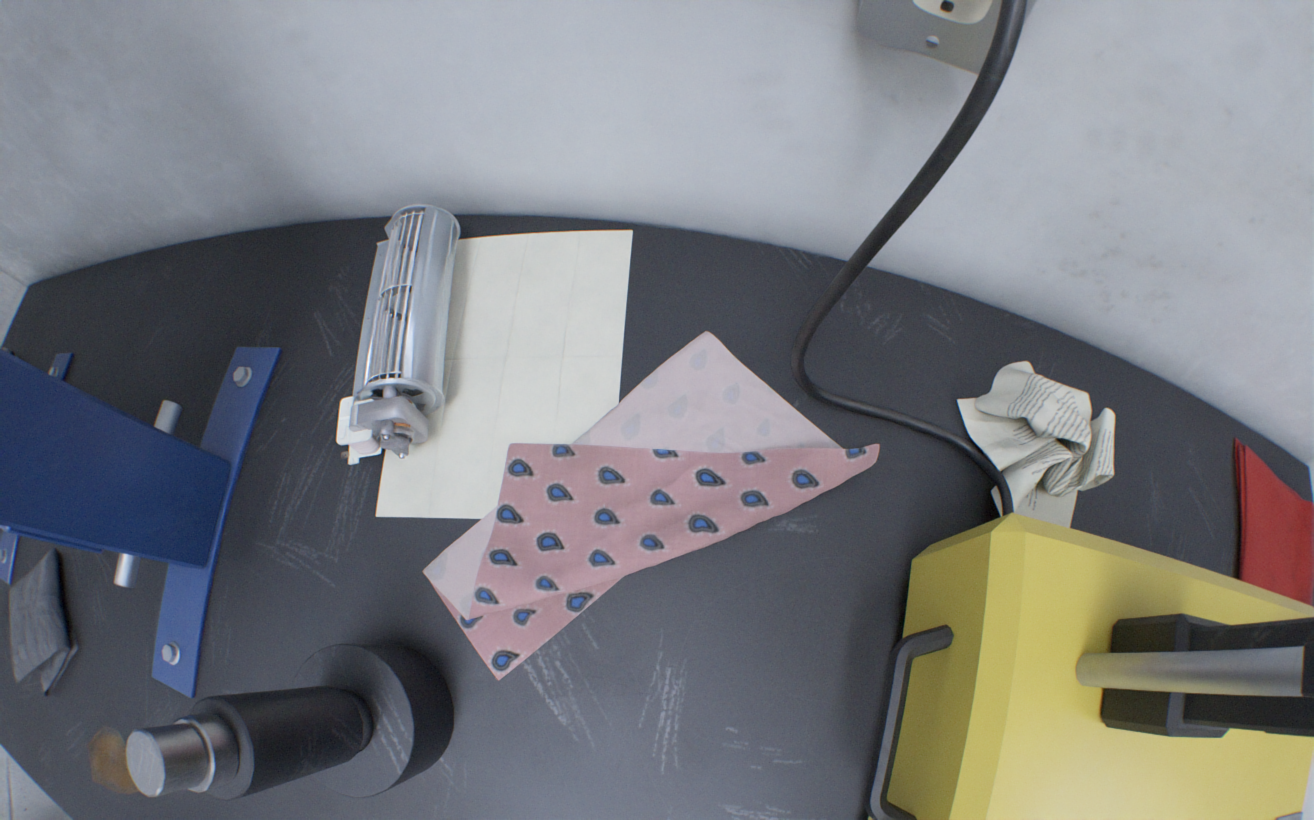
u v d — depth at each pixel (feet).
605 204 1.216
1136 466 1.151
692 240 1.243
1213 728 0.485
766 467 1.099
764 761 1.046
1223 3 0.225
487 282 1.226
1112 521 1.125
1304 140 0.321
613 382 1.176
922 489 1.137
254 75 0.709
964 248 1.079
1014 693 0.659
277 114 0.850
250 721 0.550
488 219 1.264
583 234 1.248
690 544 1.082
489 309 1.212
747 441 1.146
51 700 1.037
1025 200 0.863
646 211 1.224
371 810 1.023
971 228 1.007
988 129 0.730
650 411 1.142
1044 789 0.635
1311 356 0.762
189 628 1.066
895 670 0.797
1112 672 0.578
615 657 1.081
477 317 1.209
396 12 0.630
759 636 1.087
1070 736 0.647
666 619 1.093
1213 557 1.108
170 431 0.936
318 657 0.885
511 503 1.121
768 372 1.181
